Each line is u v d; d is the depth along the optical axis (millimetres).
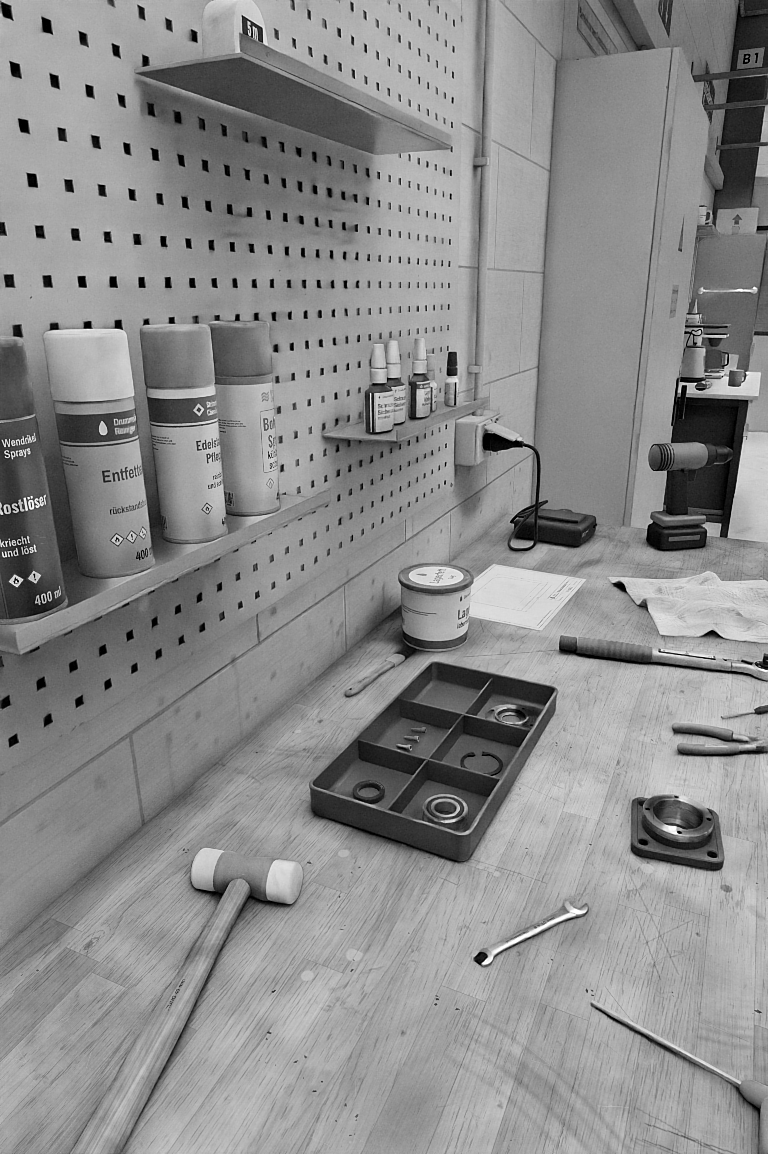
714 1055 616
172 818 898
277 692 1125
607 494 2241
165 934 736
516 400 2051
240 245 871
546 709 1049
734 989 674
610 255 2037
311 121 894
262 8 848
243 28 703
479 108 1522
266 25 858
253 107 824
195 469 722
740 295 6050
